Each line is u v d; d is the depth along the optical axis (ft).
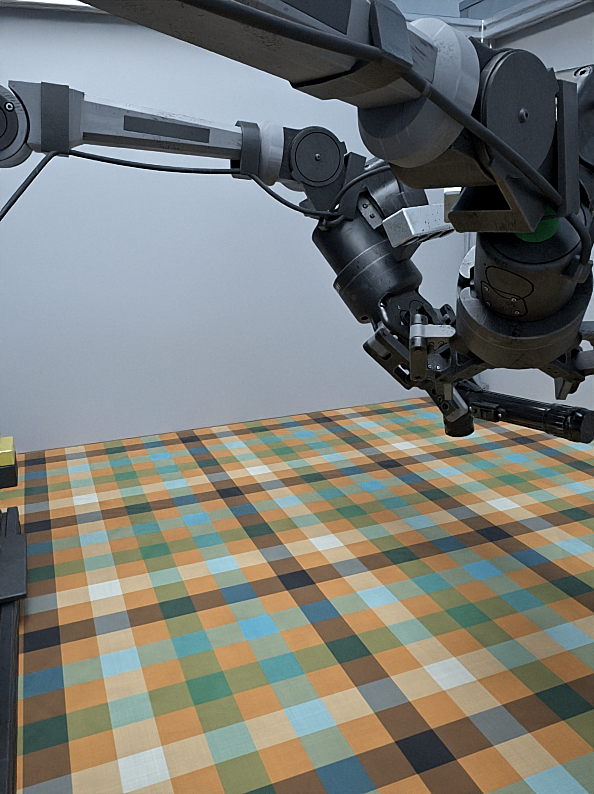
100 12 3.097
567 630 1.893
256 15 0.594
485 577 2.177
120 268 3.429
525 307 1.169
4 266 3.228
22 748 1.523
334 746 1.504
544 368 1.477
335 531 2.521
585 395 3.493
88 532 2.569
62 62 3.115
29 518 2.704
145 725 1.582
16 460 3.195
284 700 1.650
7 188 3.154
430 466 3.137
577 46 3.265
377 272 1.983
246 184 3.565
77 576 2.253
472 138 0.908
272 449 3.424
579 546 2.359
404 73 0.776
